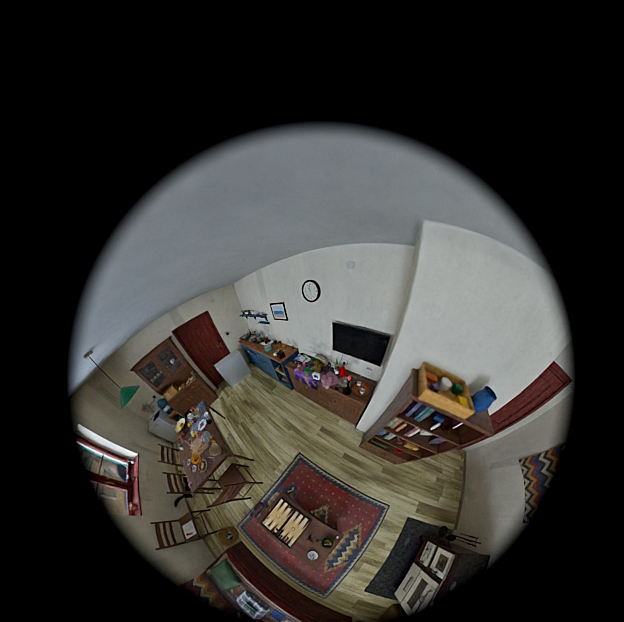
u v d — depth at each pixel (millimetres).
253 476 1396
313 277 1156
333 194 146
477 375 397
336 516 1000
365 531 792
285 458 1644
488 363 316
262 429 2009
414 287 418
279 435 1931
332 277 1050
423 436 832
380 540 654
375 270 785
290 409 2311
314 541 589
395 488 1157
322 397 2012
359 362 1641
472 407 347
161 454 741
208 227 149
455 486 837
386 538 656
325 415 2181
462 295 277
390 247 574
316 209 233
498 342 230
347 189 118
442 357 525
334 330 1439
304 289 1315
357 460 1564
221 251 390
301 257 1026
